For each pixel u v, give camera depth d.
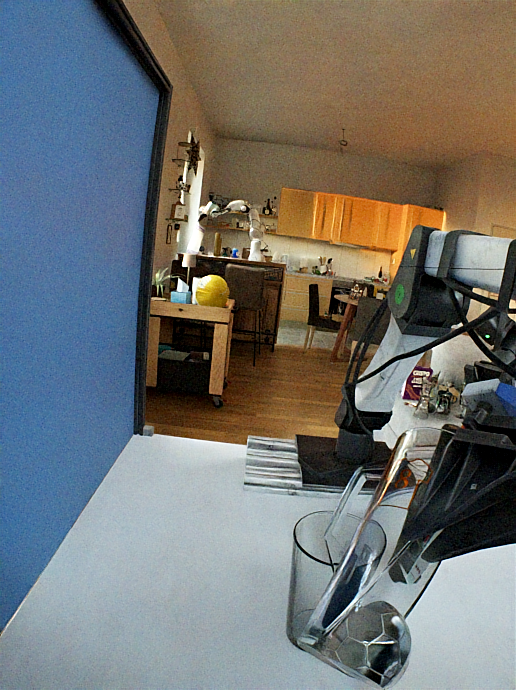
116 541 0.523
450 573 0.510
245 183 6.841
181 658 0.359
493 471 0.242
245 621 0.418
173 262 4.278
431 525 0.247
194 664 0.354
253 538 0.572
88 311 0.547
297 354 5.127
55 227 0.418
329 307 6.684
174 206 4.131
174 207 4.132
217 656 0.367
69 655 0.341
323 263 7.008
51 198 0.398
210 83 4.160
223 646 0.380
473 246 0.396
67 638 0.358
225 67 3.687
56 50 0.341
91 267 0.537
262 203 6.913
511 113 3.594
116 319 0.669
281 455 0.774
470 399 0.344
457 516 0.236
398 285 0.528
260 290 4.281
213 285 3.069
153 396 3.262
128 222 0.662
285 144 6.663
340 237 6.677
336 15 2.521
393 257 6.899
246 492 0.691
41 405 0.433
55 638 0.356
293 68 3.557
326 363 4.857
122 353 0.722
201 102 4.847
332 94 4.107
